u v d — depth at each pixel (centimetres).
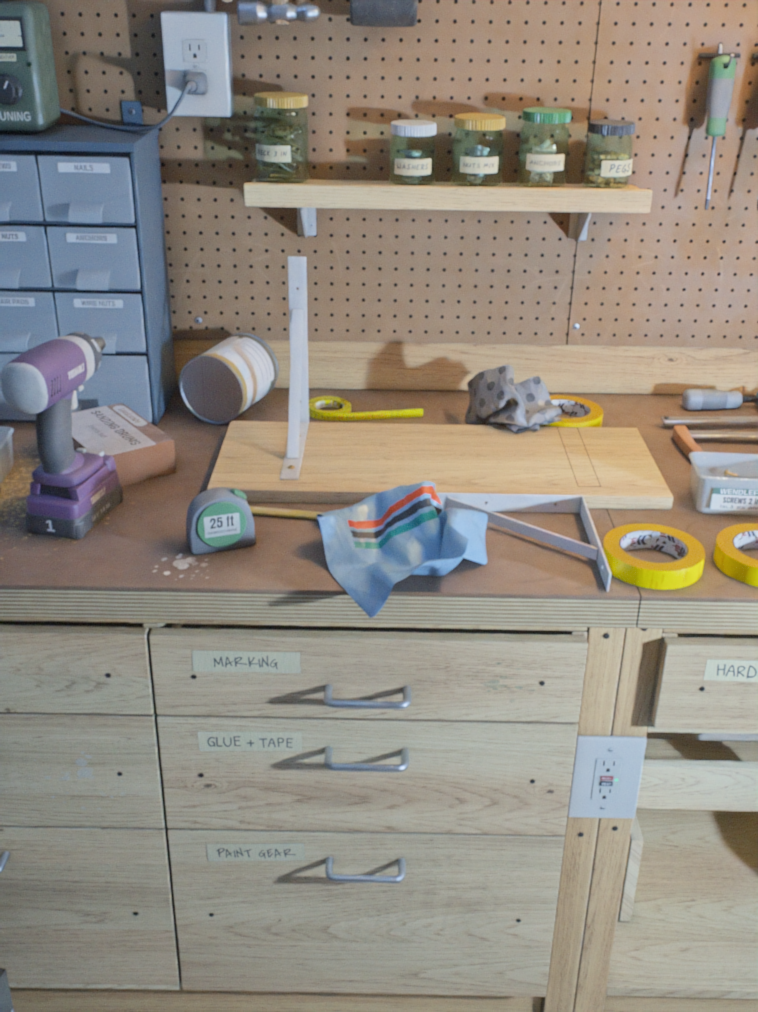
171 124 161.4
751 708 132.9
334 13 154.4
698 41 155.6
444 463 149.9
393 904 148.5
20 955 153.6
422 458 151.3
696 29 154.9
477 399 163.2
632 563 124.6
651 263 170.0
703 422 166.4
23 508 140.0
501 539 134.4
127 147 146.6
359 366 178.6
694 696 132.2
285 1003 162.1
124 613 124.6
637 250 169.1
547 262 170.1
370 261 170.3
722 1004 161.1
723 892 175.0
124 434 149.4
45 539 132.7
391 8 147.4
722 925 169.0
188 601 123.8
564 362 177.9
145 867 145.9
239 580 124.6
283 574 125.9
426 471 147.4
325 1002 161.9
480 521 129.9
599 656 132.0
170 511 139.8
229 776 138.6
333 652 129.9
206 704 133.5
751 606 123.3
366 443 155.7
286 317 174.5
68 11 154.7
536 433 159.9
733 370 178.2
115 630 129.9
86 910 149.5
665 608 123.6
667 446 161.1
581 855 146.6
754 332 174.9
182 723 134.9
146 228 155.3
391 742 135.9
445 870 145.5
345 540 129.0
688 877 177.7
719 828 187.9
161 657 130.4
